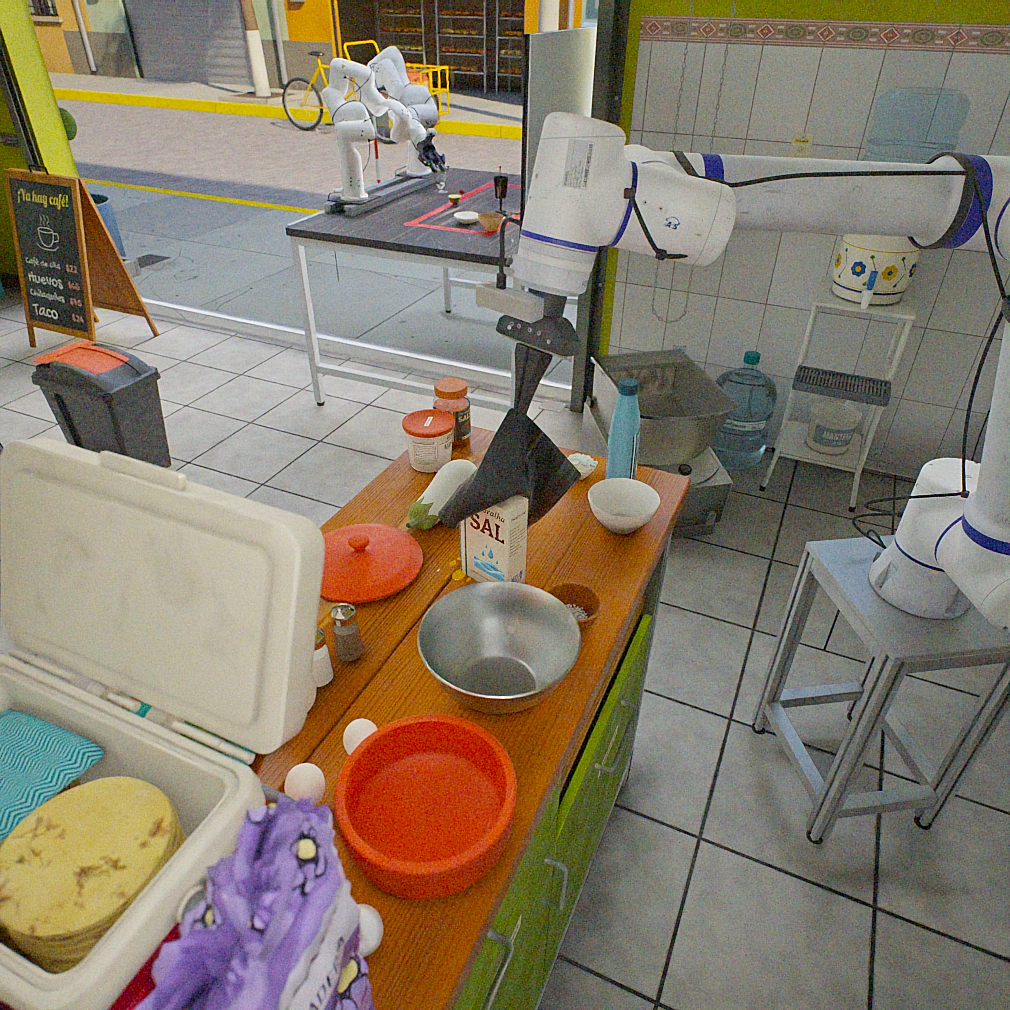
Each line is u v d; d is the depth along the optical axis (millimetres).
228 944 423
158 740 623
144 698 648
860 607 1543
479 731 833
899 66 2478
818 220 1053
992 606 1274
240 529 572
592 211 879
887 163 1051
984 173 1033
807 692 2024
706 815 1871
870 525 2894
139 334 4376
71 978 474
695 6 2629
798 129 2690
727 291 3096
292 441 3375
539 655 992
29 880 543
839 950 1612
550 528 1261
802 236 2869
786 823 1856
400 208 3460
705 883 1729
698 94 2765
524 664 1003
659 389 2960
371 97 3340
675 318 3249
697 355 3295
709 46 2671
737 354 3218
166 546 595
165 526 593
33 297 4064
